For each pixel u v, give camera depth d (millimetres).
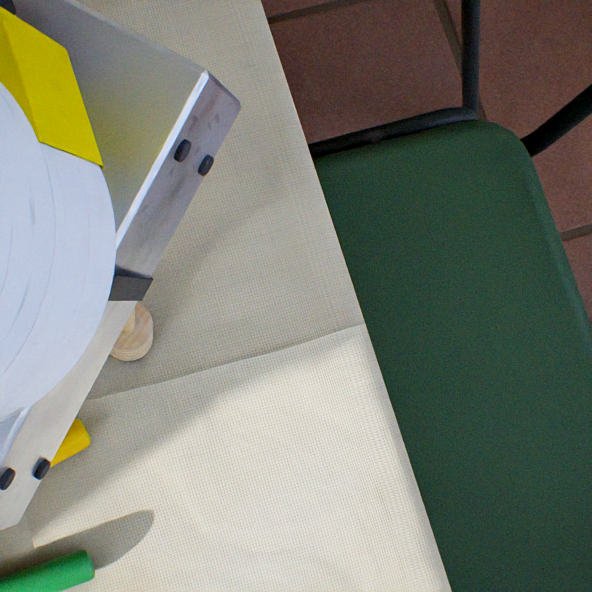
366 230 901
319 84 1416
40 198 269
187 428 568
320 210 596
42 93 288
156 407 569
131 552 554
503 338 893
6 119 267
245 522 561
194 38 607
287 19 1431
